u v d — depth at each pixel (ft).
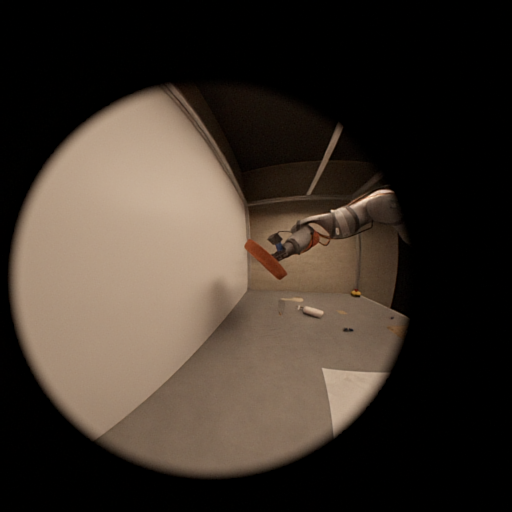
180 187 0.923
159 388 0.720
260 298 3.145
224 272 2.011
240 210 3.200
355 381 0.398
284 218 4.093
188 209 1.065
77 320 0.338
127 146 0.403
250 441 0.309
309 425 0.291
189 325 1.153
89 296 0.401
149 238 0.716
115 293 0.528
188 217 1.076
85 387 0.282
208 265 1.487
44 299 0.215
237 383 0.787
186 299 1.109
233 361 1.065
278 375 0.789
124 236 0.556
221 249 1.864
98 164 0.313
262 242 4.769
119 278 0.549
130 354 0.571
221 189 1.835
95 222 0.398
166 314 0.878
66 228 0.281
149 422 0.413
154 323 0.769
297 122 1.386
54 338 0.229
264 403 0.558
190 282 1.161
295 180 3.436
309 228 1.389
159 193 0.730
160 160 0.660
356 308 1.534
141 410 0.489
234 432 0.382
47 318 0.218
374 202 0.498
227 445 0.302
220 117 1.734
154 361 0.733
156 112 0.435
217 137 1.925
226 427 0.421
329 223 1.076
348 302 1.909
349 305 1.753
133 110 0.288
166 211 0.821
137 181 0.552
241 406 0.568
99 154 0.292
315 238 1.336
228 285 2.228
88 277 0.398
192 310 1.200
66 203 0.252
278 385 0.686
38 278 0.195
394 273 1.702
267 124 1.776
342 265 3.132
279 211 4.134
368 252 2.394
